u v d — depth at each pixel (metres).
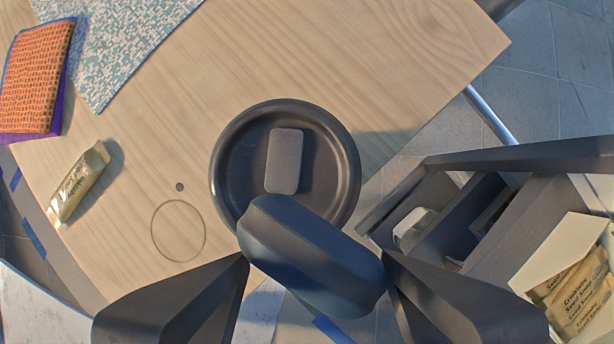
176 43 0.330
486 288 0.094
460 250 0.688
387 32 0.351
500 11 0.403
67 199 0.308
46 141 0.318
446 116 1.135
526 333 0.072
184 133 0.339
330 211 0.189
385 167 1.128
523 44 1.144
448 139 1.140
